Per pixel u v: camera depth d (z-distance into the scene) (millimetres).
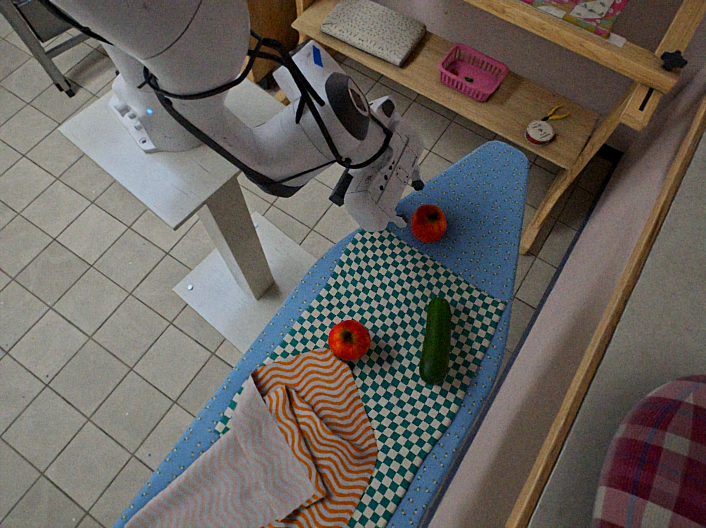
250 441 711
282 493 687
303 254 1819
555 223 1920
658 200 458
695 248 425
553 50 1808
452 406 750
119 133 912
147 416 1582
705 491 273
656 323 396
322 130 557
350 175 792
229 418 734
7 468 1508
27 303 1725
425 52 1765
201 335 1696
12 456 1523
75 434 1555
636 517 280
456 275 840
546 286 1807
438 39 1793
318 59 611
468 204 901
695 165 461
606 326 394
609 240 1386
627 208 1406
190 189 867
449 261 852
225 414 736
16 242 1820
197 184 872
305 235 1866
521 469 982
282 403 726
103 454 1532
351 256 849
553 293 1678
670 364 382
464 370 773
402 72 1723
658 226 433
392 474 709
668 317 398
